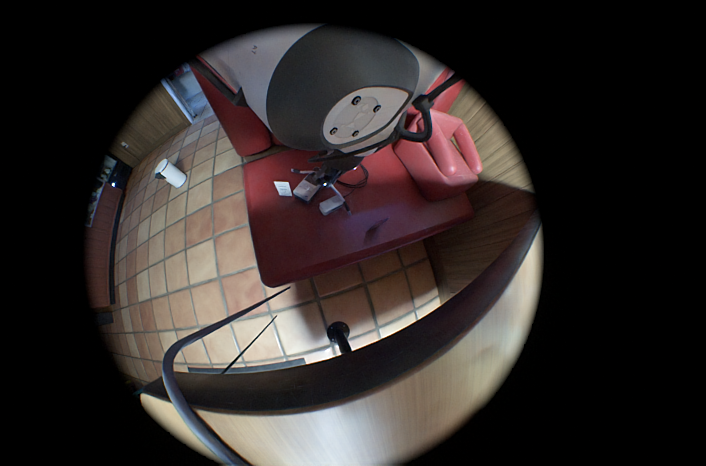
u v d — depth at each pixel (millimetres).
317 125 53
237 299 754
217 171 935
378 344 58
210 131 1073
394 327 717
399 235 344
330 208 332
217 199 883
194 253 806
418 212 357
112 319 643
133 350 619
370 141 121
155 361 630
